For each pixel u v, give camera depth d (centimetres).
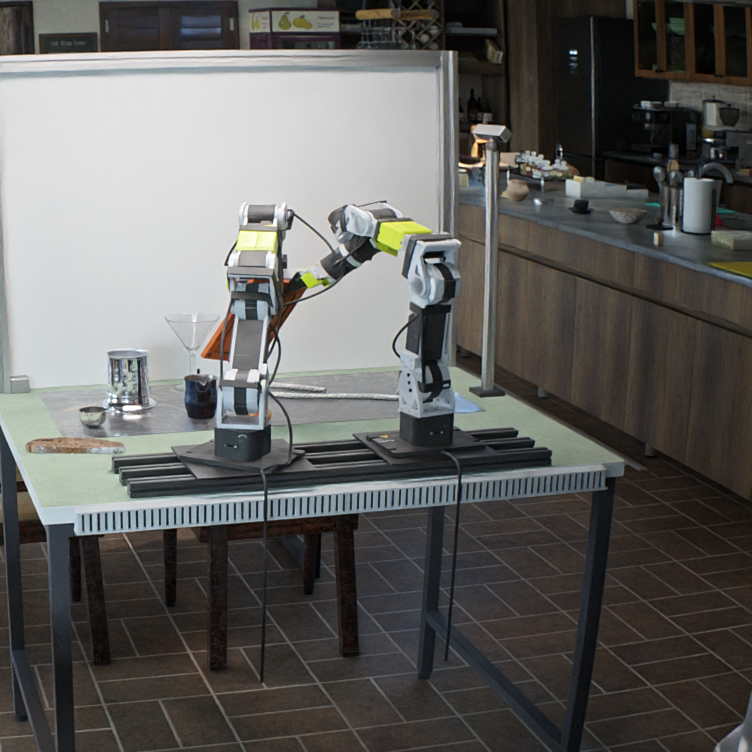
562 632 370.1
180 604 406.1
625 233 529.7
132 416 291.4
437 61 303.3
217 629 359.1
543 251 582.2
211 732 327.9
